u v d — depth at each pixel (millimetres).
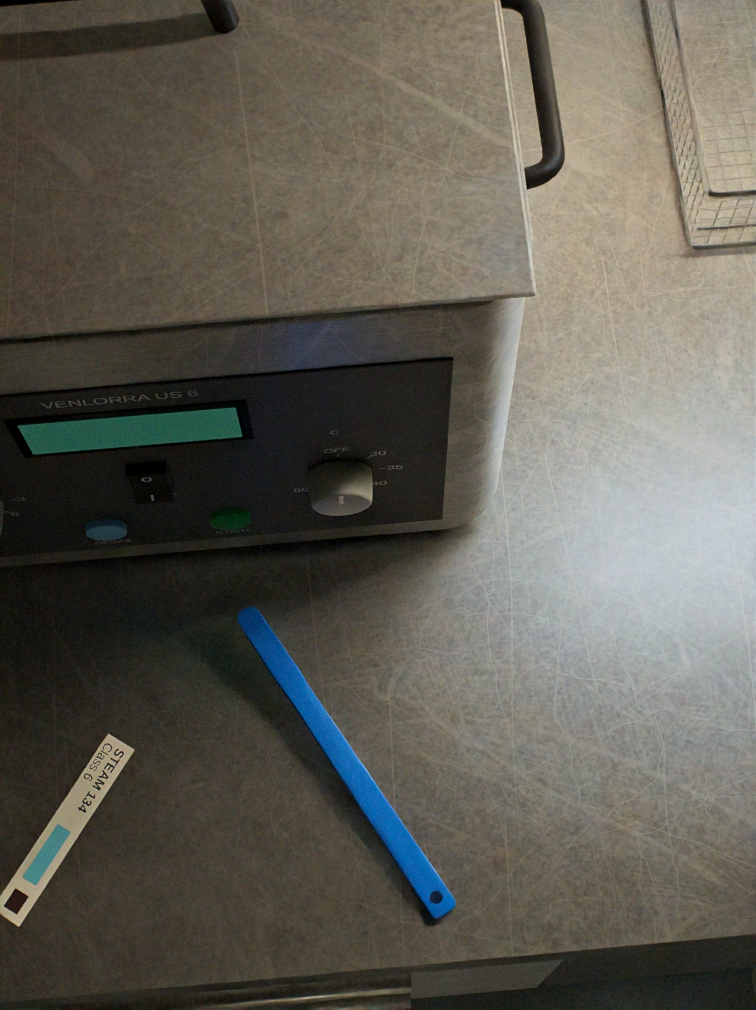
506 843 775
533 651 811
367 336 610
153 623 819
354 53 635
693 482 843
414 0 644
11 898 768
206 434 676
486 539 833
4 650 815
